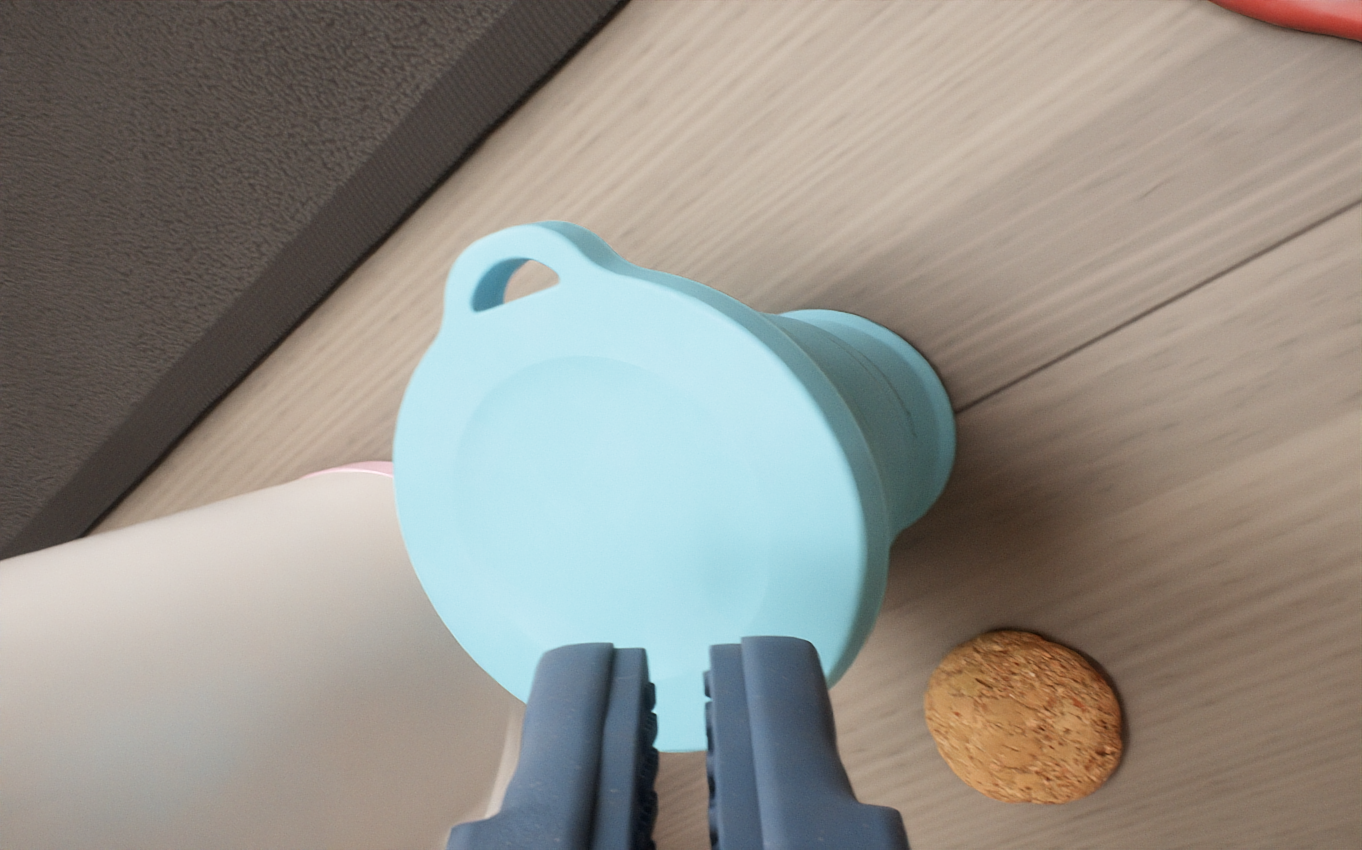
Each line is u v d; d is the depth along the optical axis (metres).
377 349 0.318
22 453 0.411
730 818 0.095
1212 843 0.232
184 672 0.215
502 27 0.267
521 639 0.203
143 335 0.359
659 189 0.262
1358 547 0.206
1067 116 0.215
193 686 0.215
